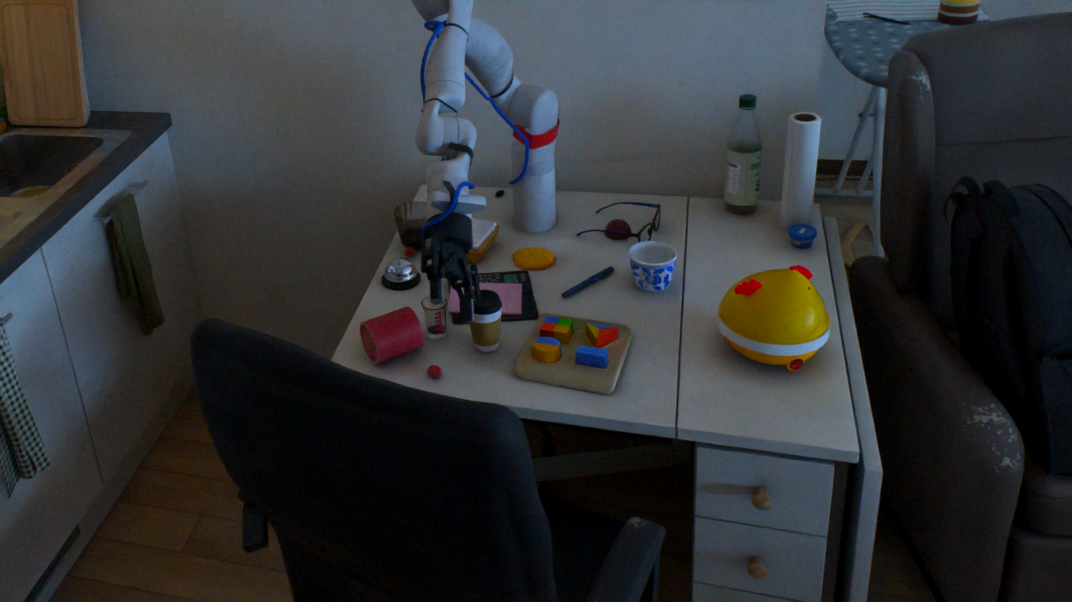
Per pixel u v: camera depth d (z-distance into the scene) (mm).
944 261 2316
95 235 2514
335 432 1306
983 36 2210
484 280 2152
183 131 2814
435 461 1250
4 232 2274
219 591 2466
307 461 1361
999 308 1951
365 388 1270
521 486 1227
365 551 1386
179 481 2813
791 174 2149
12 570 2270
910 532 2195
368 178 2685
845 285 2070
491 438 1205
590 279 2106
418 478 1271
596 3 2290
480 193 2515
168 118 2792
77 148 2744
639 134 2392
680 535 2458
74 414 2466
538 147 2222
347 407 1288
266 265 2928
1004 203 1909
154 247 2790
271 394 1340
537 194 2277
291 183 2773
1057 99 2209
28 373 2288
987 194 1984
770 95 2259
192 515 2695
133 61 2765
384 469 1290
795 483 1690
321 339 2982
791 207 2177
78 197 2402
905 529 2222
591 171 2472
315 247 2842
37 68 2772
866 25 2790
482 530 1263
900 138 2126
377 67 2533
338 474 1338
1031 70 2202
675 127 2357
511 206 2439
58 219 2331
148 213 2751
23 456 2165
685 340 1915
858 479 1692
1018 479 1904
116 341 2628
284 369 1327
